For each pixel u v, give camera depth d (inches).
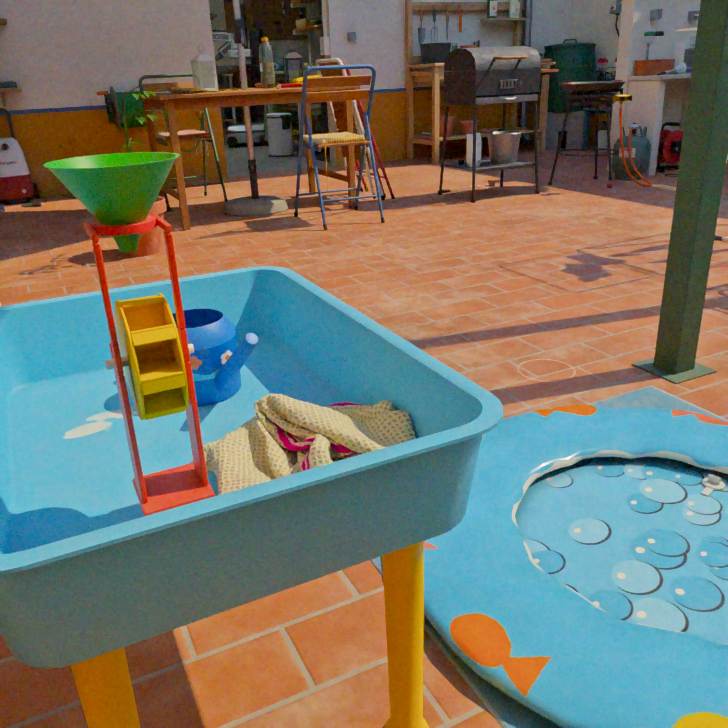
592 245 131.99
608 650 38.78
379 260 128.13
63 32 206.02
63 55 207.94
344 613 45.15
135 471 29.21
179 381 26.53
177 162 154.69
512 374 78.75
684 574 46.99
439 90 265.69
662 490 56.19
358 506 26.21
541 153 268.17
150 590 23.52
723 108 66.48
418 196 190.03
